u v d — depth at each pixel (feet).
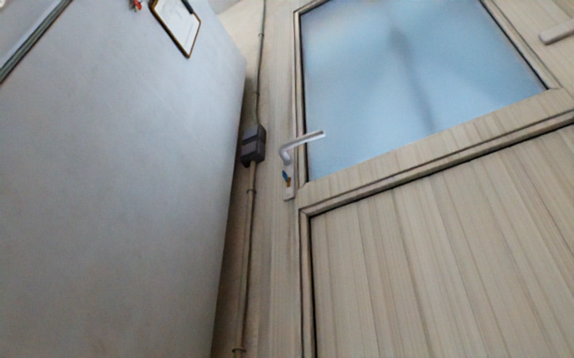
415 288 2.691
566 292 2.267
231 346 3.088
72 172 2.418
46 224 2.154
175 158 3.386
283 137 4.295
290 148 4.081
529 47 3.483
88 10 3.059
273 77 5.366
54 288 2.070
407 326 2.556
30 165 2.191
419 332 2.500
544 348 2.154
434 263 2.731
